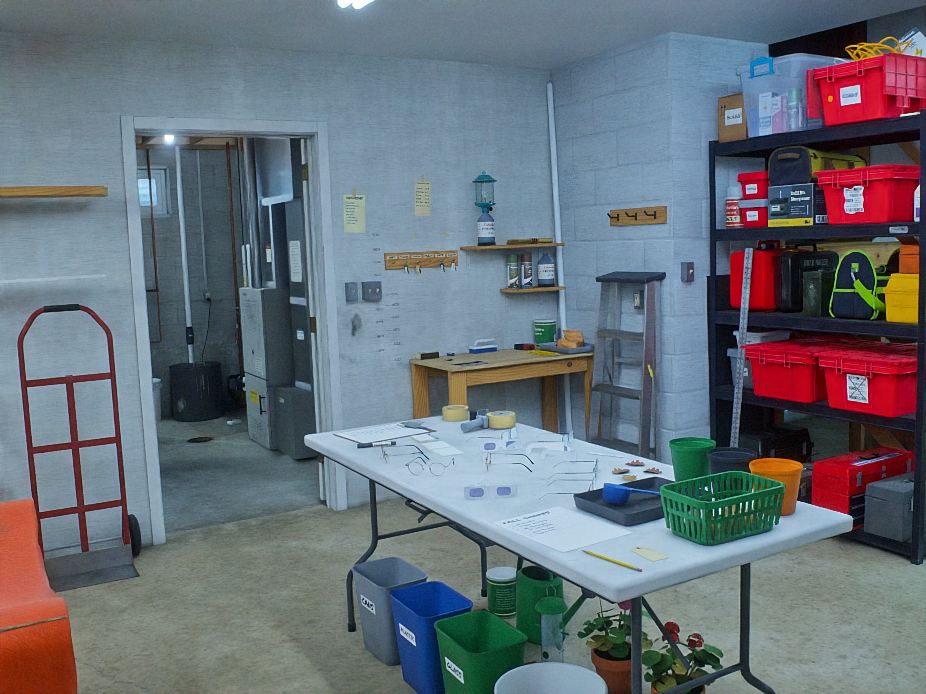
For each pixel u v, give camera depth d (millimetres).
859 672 2847
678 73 4510
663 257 4656
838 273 4046
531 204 5372
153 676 3012
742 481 2301
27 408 3859
